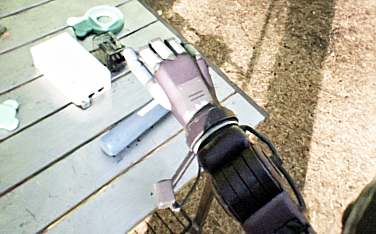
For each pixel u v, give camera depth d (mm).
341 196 1485
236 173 424
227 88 754
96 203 584
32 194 579
